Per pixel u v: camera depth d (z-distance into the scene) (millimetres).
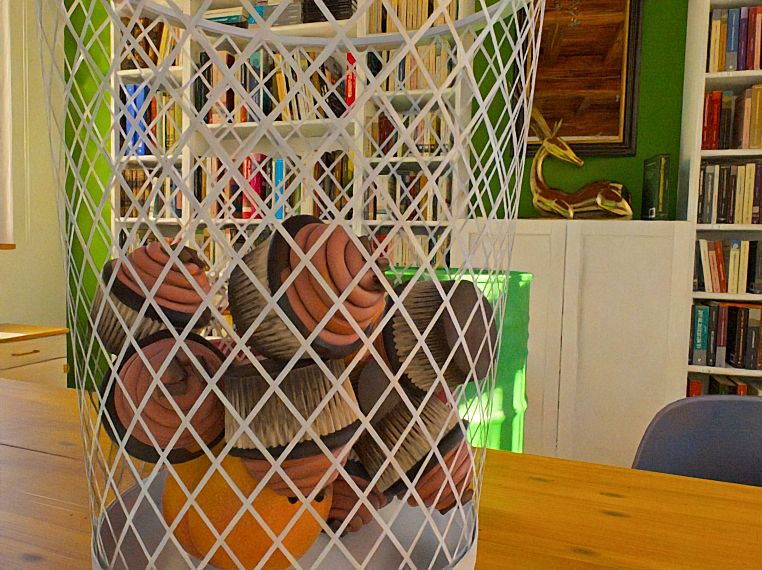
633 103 2224
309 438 240
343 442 247
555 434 2124
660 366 2014
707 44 1961
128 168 2749
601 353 2069
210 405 268
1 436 523
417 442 308
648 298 2014
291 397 241
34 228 2930
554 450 2129
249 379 244
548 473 468
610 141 2264
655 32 2226
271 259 234
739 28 1936
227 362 228
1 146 2800
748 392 2073
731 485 453
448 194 2308
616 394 2062
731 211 1965
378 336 320
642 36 2220
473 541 344
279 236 240
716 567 333
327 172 468
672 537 367
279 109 213
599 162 2310
